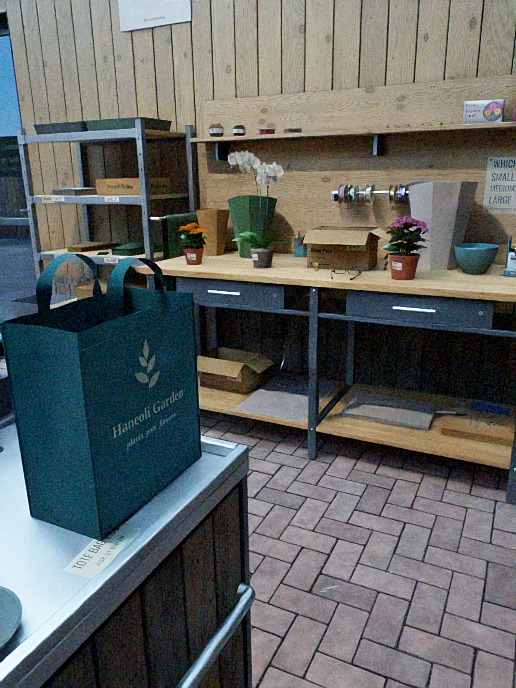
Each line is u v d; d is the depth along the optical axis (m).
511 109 2.499
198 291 2.720
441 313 2.223
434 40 2.578
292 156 3.014
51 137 3.094
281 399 2.945
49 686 0.598
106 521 0.765
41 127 3.194
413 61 2.642
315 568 1.949
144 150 2.860
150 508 0.834
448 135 2.643
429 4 2.547
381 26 2.661
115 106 3.455
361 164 2.862
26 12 3.563
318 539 2.103
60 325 0.822
